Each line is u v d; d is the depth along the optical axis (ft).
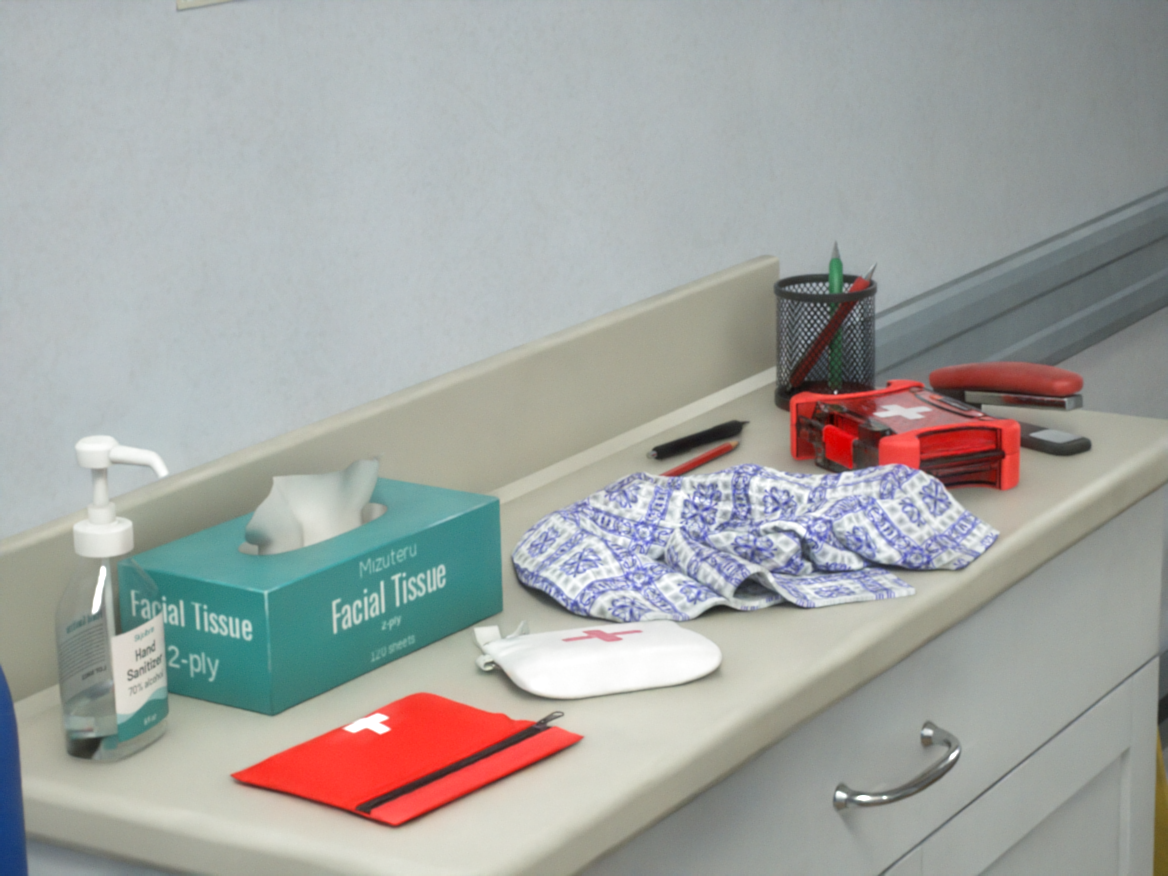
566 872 4.976
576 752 5.291
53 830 5.203
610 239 7.341
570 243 7.180
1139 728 7.582
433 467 6.664
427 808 5.001
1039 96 9.570
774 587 6.021
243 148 6.041
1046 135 9.657
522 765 5.191
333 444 6.322
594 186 7.247
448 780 5.103
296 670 5.549
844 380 7.596
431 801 5.016
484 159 6.813
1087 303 9.968
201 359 6.002
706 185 7.731
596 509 6.365
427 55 6.568
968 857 6.700
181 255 5.909
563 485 7.023
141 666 5.307
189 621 5.576
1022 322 9.502
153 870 5.143
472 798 5.086
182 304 5.929
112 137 5.689
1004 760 6.817
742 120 7.860
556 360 7.067
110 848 5.140
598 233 7.288
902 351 8.719
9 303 5.493
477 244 6.828
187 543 5.760
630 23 7.305
